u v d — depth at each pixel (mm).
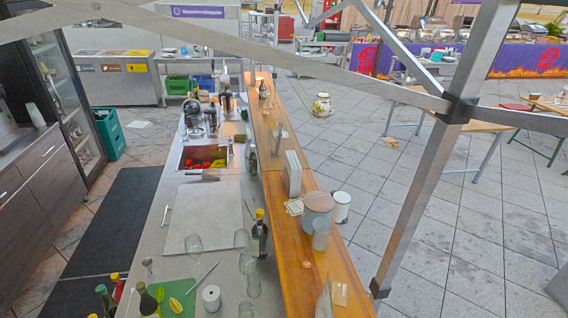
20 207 1921
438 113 673
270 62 513
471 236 2622
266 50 500
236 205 1552
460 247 2505
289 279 942
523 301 2089
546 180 3457
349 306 871
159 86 4676
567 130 438
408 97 601
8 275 1792
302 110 5060
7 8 1931
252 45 491
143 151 3674
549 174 3574
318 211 1023
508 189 3269
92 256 2273
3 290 1749
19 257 1889
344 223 2695
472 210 2943
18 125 2282
